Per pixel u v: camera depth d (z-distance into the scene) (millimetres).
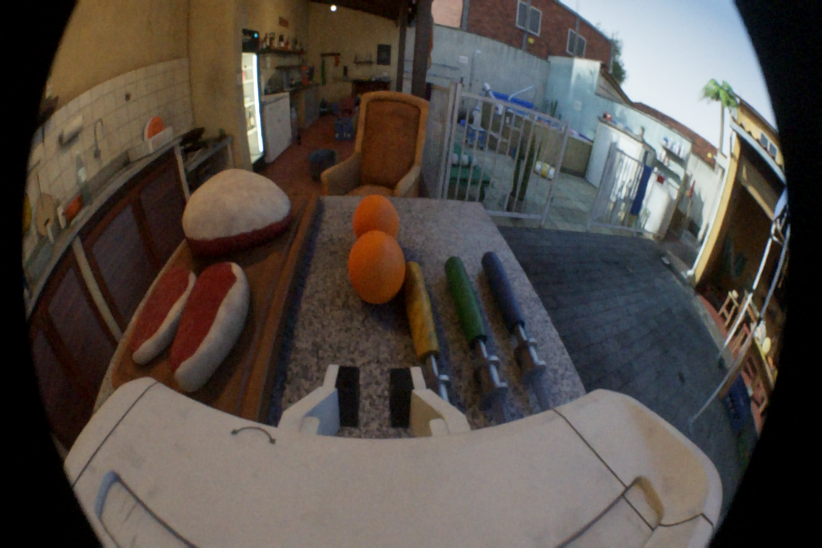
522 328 285
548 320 315
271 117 3084
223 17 1454
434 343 247
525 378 235
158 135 1041
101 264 541
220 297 214
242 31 1852
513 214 2439
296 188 2722
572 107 5749
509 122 5341
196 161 1547
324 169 2831
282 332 257
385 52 6178
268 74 3739
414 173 1632
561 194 3615
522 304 337
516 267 404
